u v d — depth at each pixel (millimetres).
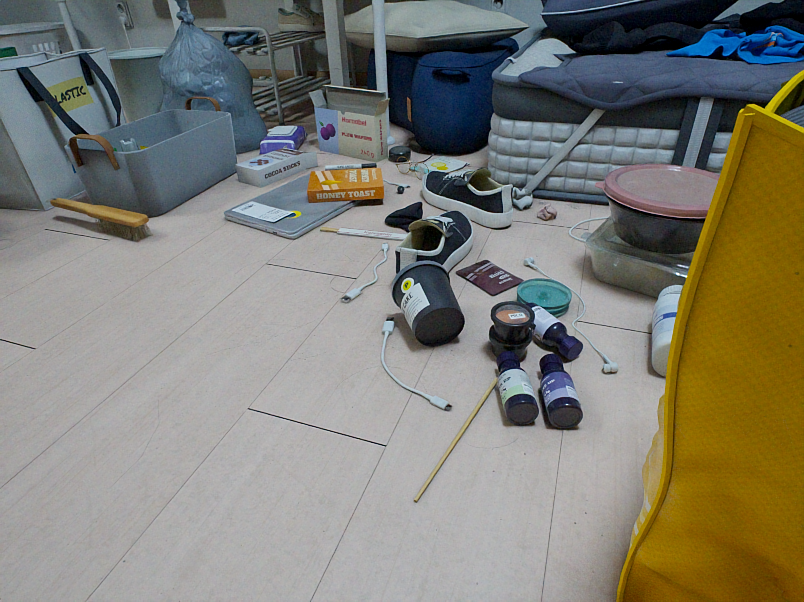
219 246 988
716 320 209
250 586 436
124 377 670
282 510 497
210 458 553
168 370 680
